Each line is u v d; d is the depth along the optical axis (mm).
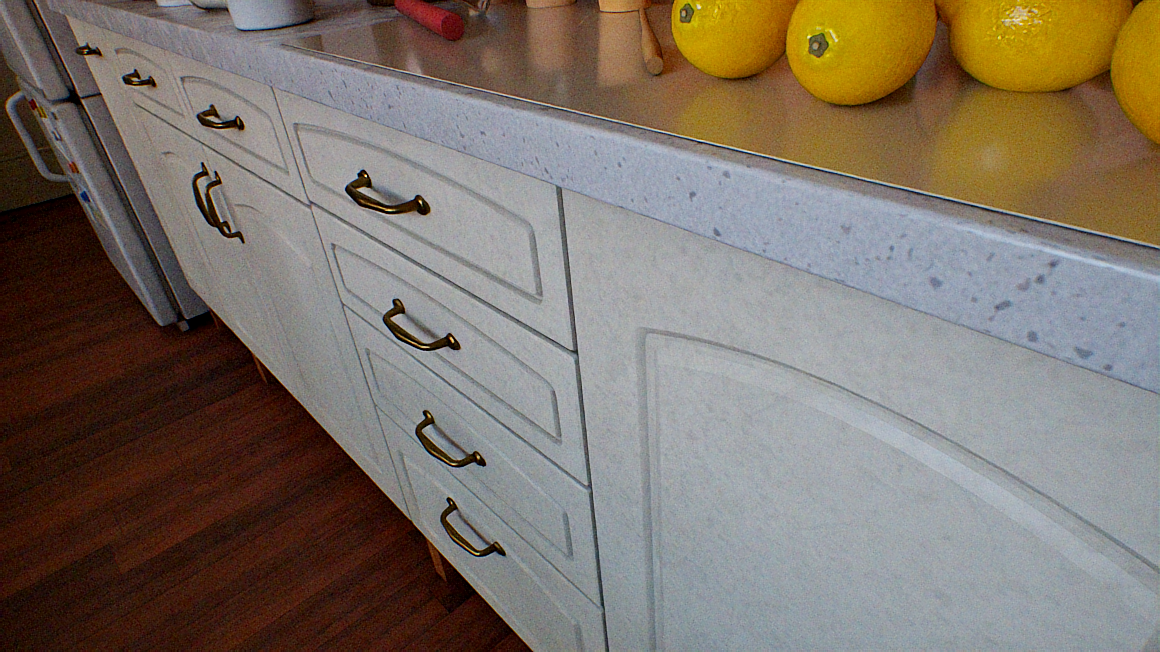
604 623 647
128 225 1689
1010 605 289
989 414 259
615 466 494
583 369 469
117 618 1127
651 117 330
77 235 2550
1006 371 247
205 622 1107
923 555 313
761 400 350
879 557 335
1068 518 258
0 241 2559
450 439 744
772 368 340
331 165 659
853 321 287
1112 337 198
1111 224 204
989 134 275
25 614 1147
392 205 541
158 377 1713
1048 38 290
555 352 488
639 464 467
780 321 317
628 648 621
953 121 292
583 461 530
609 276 401
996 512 275
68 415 1608
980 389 257
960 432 271
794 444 345
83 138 1565
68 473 1437
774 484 370
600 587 616
